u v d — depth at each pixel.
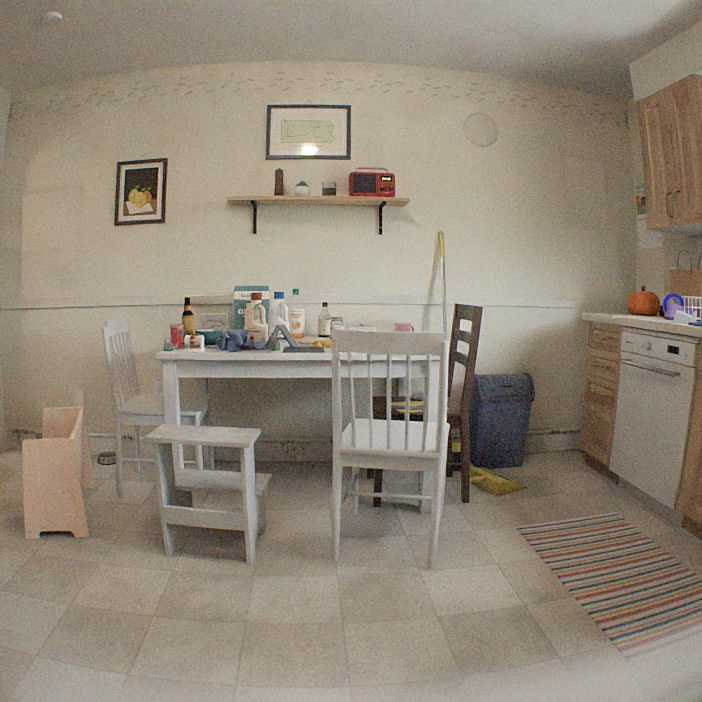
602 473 2.638
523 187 2.972
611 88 2.772
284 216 2.912
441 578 1.726
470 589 1.637
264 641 1.355
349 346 1.767
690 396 1.806
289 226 2.920
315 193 2.907
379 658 1.283
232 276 2.933
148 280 2.904
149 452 3.002
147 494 2.440
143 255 2.885
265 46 2.574
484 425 2.834
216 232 2.898
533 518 2.183
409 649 1.320
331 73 2.825
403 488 2.629
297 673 1.212
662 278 2.781
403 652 1.307
